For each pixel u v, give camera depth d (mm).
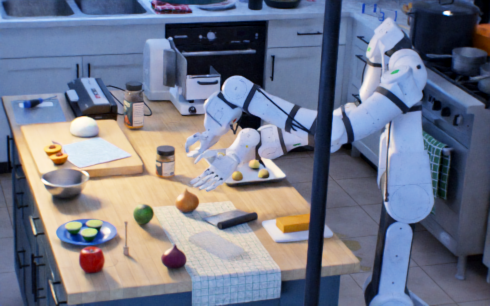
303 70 6518
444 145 5112
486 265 5197
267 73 6444
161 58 4654
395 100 3187
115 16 6058
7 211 5776
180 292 3244
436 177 5160
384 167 3641
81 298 3115
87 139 4160
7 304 4861
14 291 4973
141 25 6103
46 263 3785
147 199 3737
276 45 6398
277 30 6367
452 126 5132
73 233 3429
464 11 5424
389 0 6754
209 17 6191
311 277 816
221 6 6283
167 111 4606
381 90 3202
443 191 5209
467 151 4997
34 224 4065
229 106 3232
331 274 3351
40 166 3886
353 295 5084
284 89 6523
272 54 6411
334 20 747
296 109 3198
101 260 3207
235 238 3471
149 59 4658
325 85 764
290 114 3190
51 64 6024
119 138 4186
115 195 3756
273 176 3981
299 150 6795
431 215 5380
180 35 6195
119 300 3190
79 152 4017
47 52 5993
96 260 3194
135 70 6193
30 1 6325
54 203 3671
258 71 6427
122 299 3192
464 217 5115
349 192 6230
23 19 5907
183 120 4509
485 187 5092
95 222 3465
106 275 3208
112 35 6072
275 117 3206
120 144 4127
